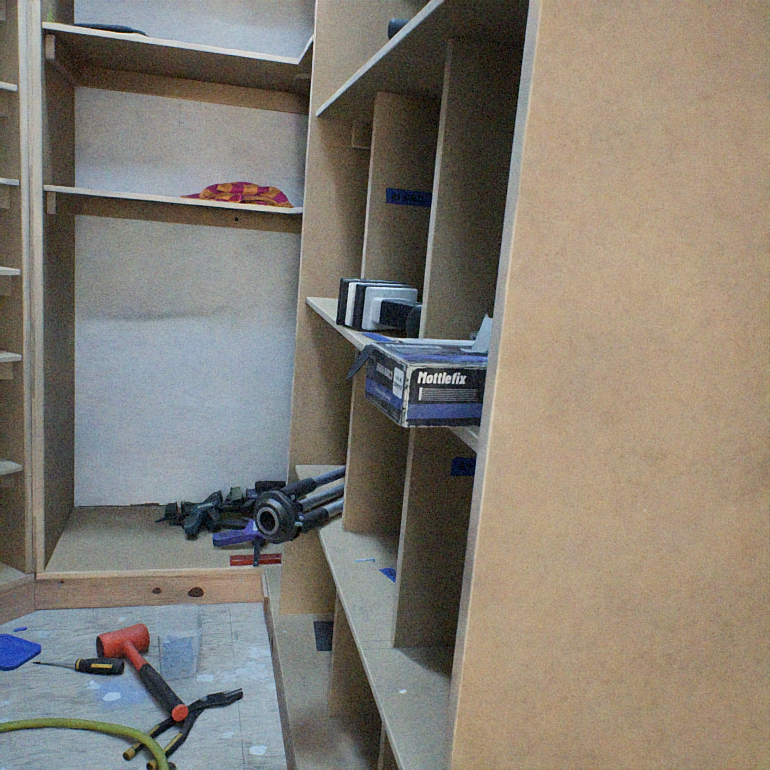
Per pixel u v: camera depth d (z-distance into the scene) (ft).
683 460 1.850
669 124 1.652
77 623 6.048
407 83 3.623
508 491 1.759
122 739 4.778
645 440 1.813
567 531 1.819
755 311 1.804
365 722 4.587
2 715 4.907
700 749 2.065
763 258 1.778
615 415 1.779
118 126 6.806
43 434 5.860
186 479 7.647
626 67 1.602
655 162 1.664
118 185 6.911
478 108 2.782
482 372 1.992
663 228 1.703
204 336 7.379
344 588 3.686
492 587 1.805
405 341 2.313
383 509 4.398
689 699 2.018
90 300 7.071
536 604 1.844
